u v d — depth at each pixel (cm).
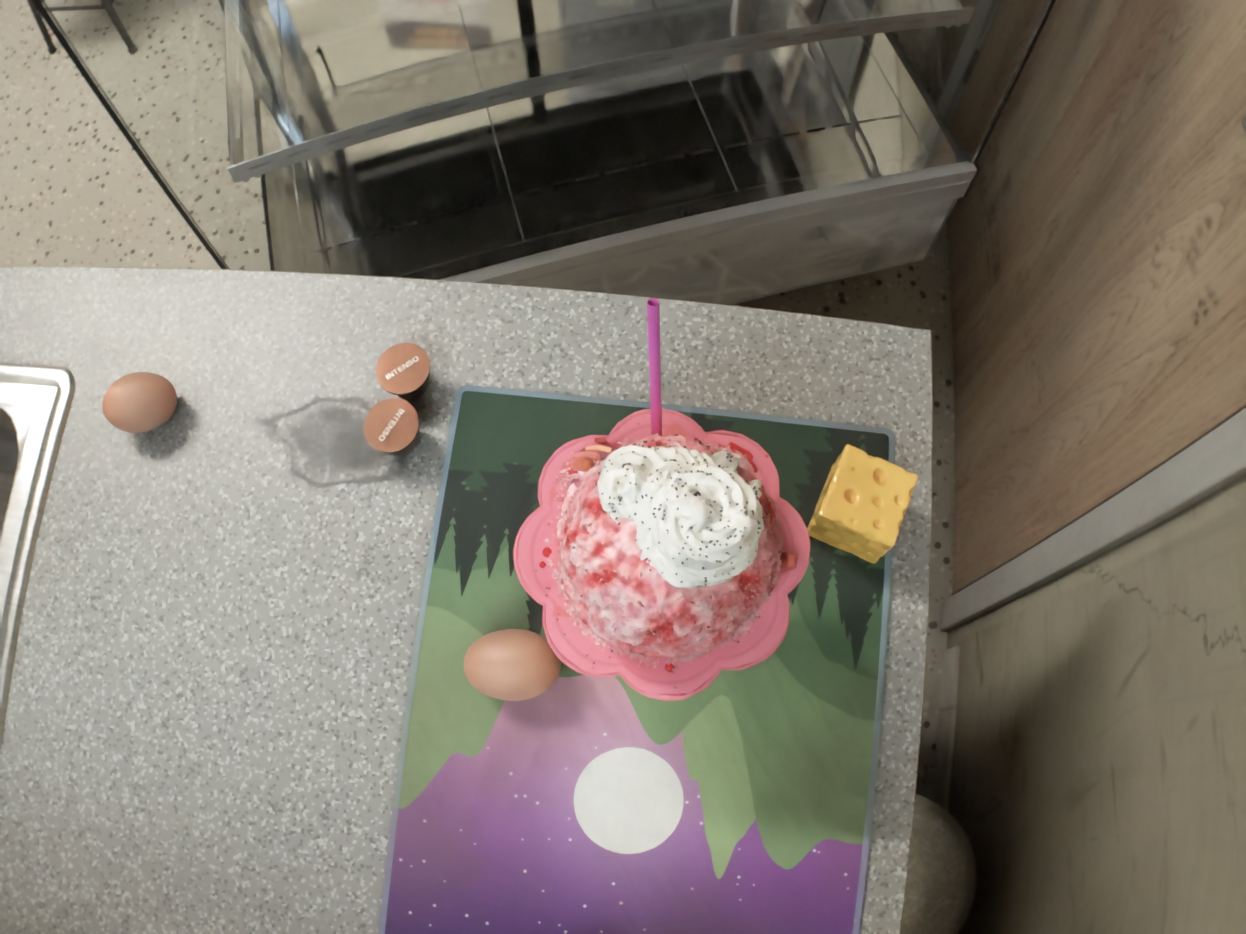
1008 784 111.2
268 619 59.0
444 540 60.3
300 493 61.6
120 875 53.6
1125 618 86.8
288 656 58.3
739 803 55.0
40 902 52.7
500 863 54.1
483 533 60.4
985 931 107.7
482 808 55.1
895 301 166.3
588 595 42.2
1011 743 112.9
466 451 62.0
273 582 59.8
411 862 54.1
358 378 64.0
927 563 59.6
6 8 201.1
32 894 52.8
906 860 53.9
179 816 55.0
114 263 172.2
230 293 66.4
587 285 130.0
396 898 53.4
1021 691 112.6
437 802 55.2
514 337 64.7
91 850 54.0
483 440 62.2
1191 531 75.4
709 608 40.8
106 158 180.9
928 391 63.2
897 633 58.3
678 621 41.1
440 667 57.8
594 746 56.3
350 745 56.6
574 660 45.4
